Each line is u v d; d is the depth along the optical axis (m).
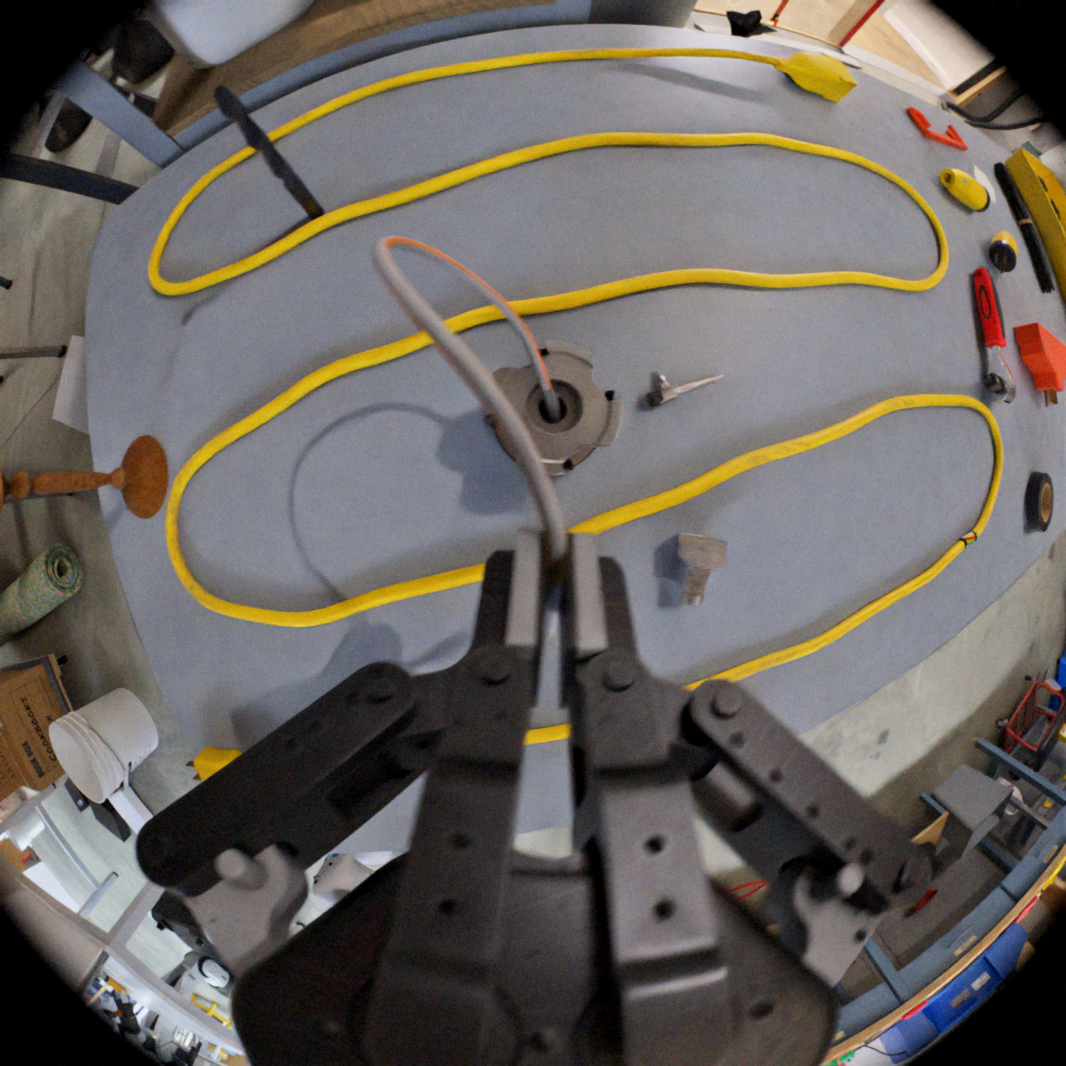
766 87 0.201
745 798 0.067
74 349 0.803
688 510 0.241
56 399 0.818
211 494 0.228
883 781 1.171
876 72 0.779
